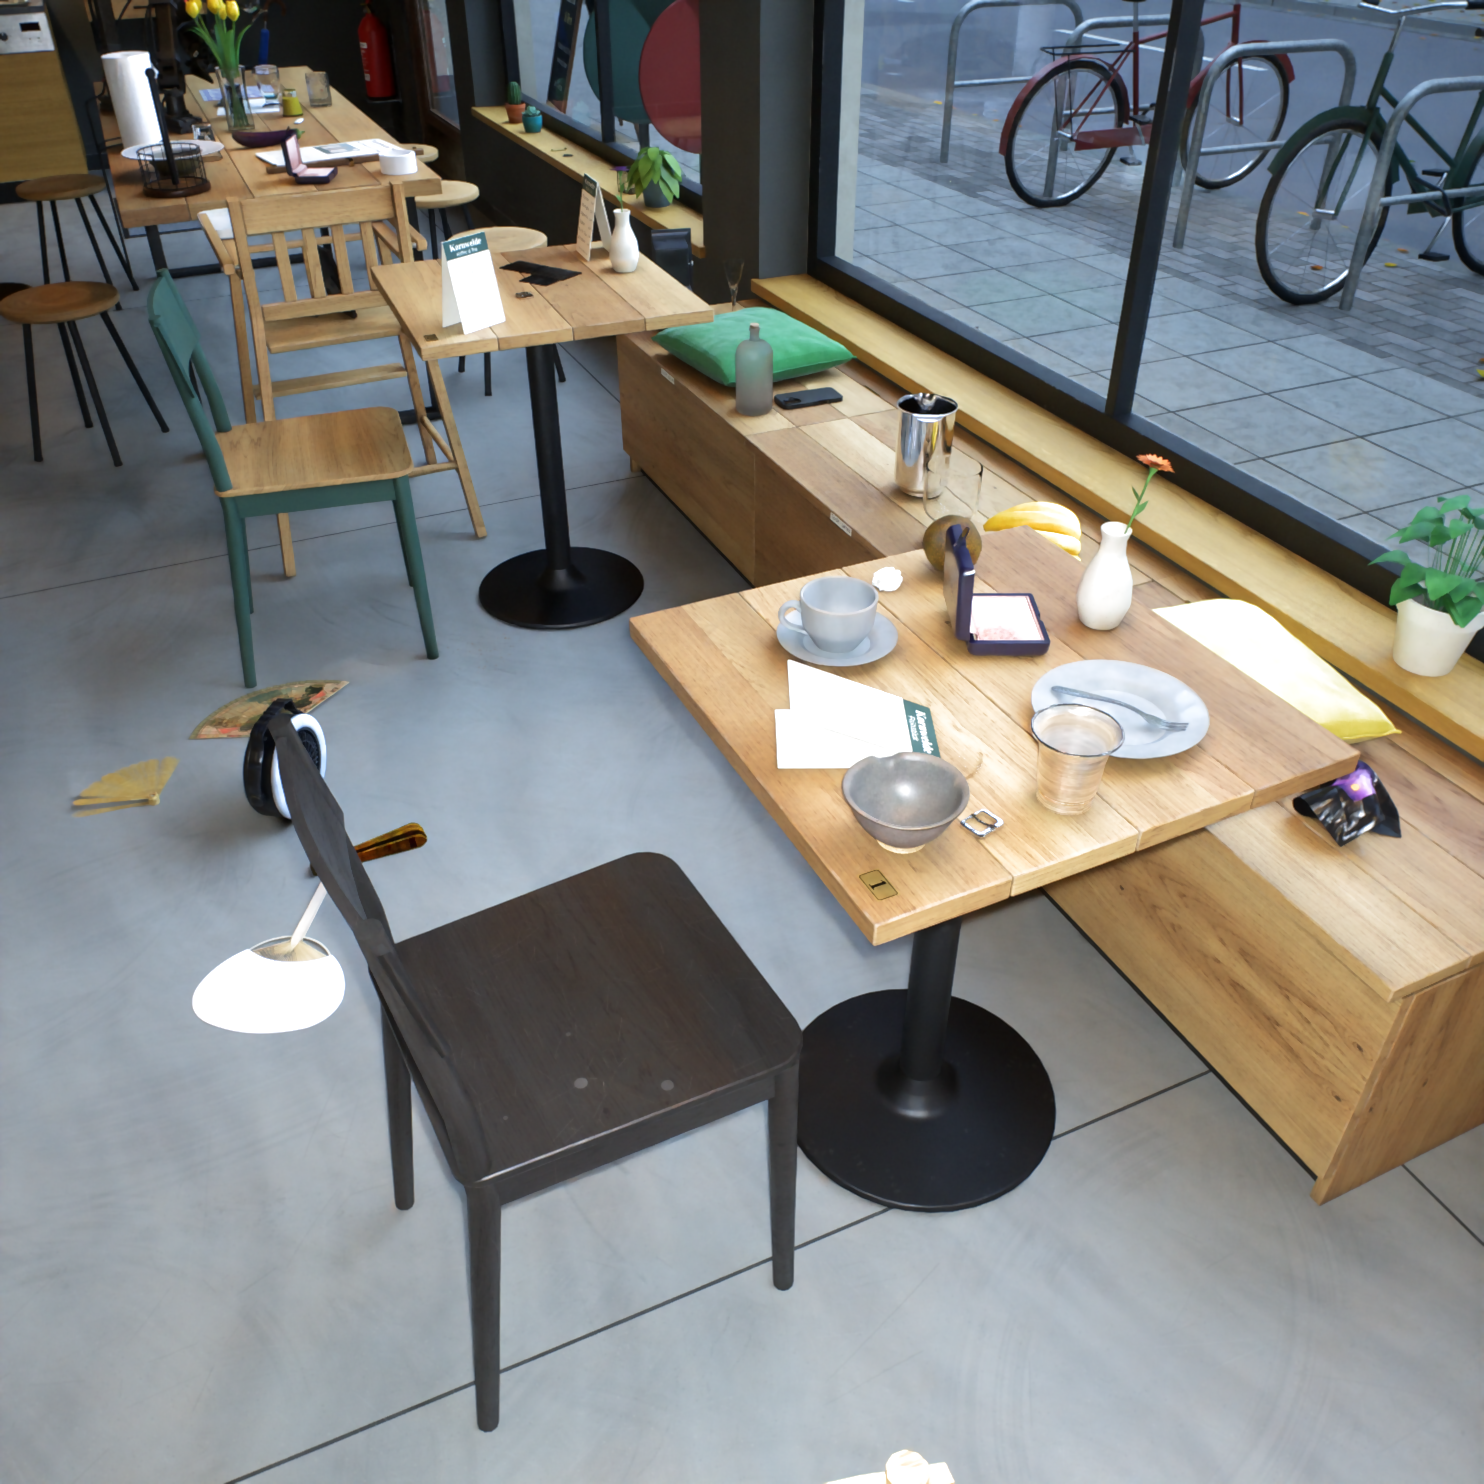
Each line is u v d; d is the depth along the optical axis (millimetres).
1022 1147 1784
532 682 2791
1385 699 1922
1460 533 1745
